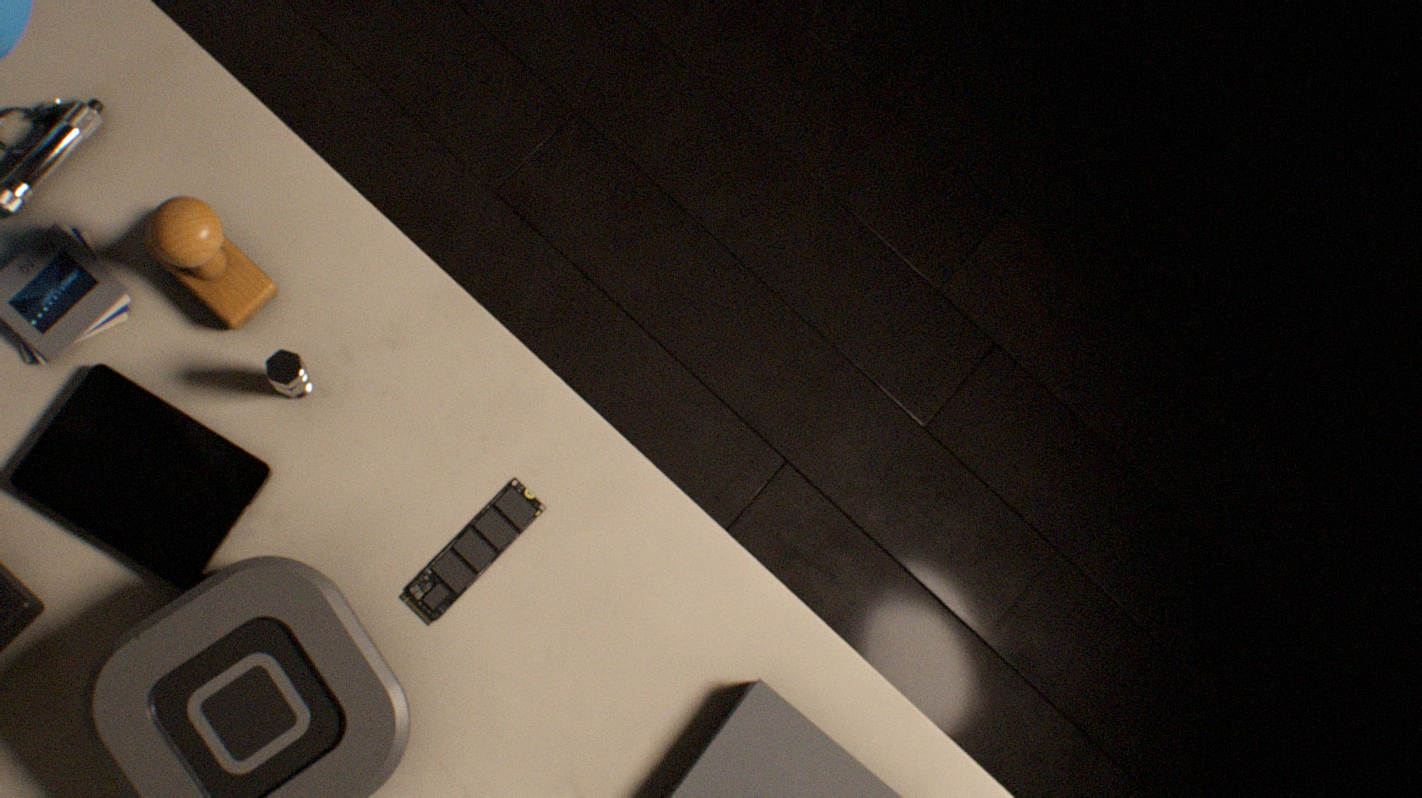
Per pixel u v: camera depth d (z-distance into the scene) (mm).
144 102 662
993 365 1538
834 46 1602
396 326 656
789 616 652
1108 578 1501
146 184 653
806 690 645
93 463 613
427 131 1503
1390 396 1606
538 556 641
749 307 1511
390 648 621
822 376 1505
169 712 566
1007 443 1520
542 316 1473
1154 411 1555
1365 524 1563
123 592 610
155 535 610
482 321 663
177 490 616
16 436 618
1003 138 1607
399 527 634
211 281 630
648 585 646
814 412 1494
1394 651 1532
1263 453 1564
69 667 599
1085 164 1615
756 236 1531
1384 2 1734
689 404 1475
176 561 609
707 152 1546
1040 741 1448
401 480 639
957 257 1563
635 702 632
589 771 622
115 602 608
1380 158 1679
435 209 1482
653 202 1522
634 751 627
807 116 1575
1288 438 1573
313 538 627
